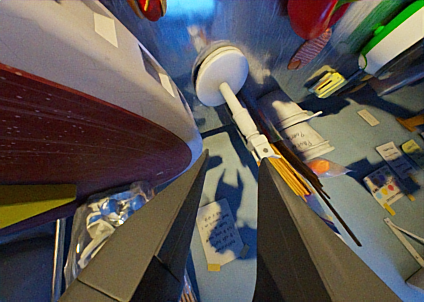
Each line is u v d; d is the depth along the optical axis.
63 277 0.349
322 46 0.257
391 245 0.424
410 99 0.738
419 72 0.452
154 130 0.063
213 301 0.346
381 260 0.405
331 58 0.322
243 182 0.484
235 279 0.367
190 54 0.180
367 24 0.256
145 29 0.137
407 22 0.236
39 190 0.071
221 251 0.390
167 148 0.092
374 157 0.562
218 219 0.426
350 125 0.631
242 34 0.181
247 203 0.454
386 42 0.265
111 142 0.059
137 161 0.094
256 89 0.327
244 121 0.193
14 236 0.259
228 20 0.159
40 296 0.264
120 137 0.058
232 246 0.397
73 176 0.078
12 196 0.061
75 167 0.069
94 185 0.108
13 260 0.246
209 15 0.147
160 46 0.157
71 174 0.074
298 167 0.221
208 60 0.189
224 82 0.229
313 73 0.358
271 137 0.246
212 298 0.348
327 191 0.488
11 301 0.228
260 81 0.301
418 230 0.448
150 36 0.145
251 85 0.303
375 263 0.401
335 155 0.555
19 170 0.054
